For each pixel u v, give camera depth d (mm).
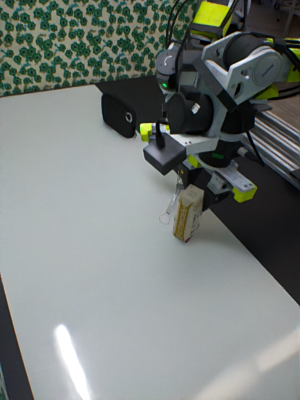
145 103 1066
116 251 599
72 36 1028
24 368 440
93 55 1097
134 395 424
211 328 502
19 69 1013
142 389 430
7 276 543
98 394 421
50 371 438
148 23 1119
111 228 641
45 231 623
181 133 463
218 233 652
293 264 612
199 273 577
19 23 934
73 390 422
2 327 481
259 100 463
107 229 638
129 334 486
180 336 489
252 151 885
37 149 822
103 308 514
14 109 966
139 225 652
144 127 651
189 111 442
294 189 783
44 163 781
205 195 555
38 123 916
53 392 418
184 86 451
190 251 612
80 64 1095
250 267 595
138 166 801
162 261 590
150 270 574
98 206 684
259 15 6174
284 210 724
